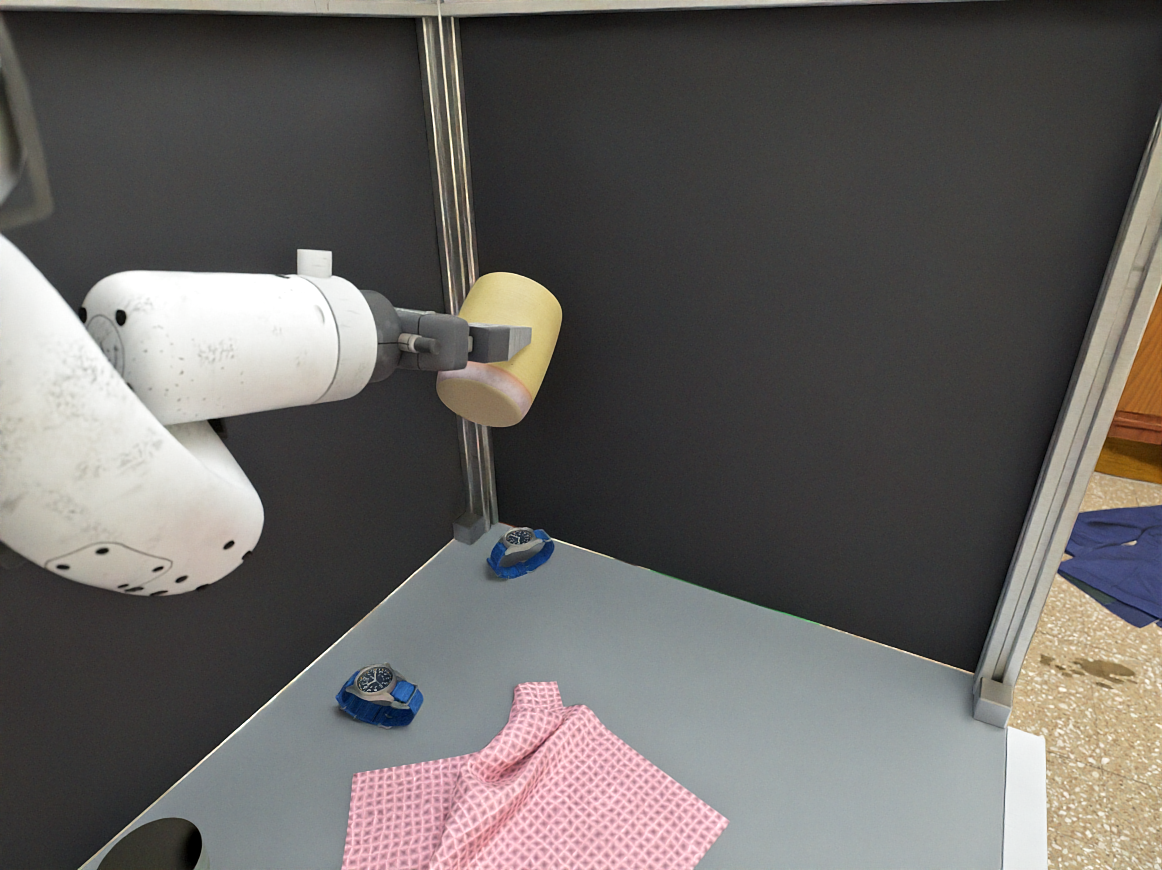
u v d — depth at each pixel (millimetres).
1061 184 525
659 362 745
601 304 750
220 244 557
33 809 522
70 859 556
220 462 387
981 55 516
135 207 496
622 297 734
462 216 760
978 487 644
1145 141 494
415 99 706
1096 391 549
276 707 698
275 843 580
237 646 656
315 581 726
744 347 694
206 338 345
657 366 748
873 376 647
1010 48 507
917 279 597
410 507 836
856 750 647
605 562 884
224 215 555
